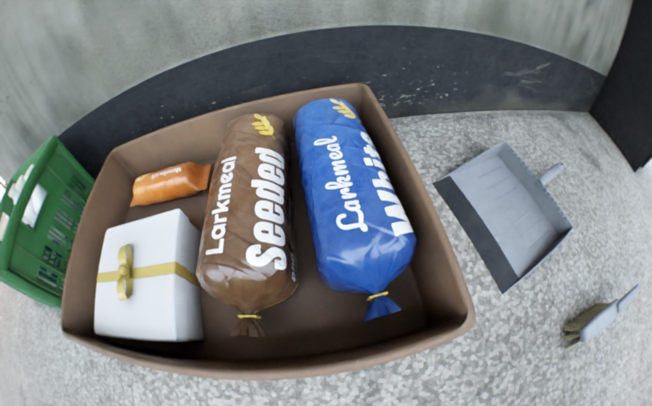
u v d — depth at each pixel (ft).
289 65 1.262
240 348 0.839
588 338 0.473
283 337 0.875
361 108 1.424
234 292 0.680
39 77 0.548
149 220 0.984
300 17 1.040
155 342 0.810
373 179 0.859
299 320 0.921
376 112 1.146
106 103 1.030
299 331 0.891
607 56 1.091
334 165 0.895
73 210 1.001
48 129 0.881
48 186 0.736
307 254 1.110
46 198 0.709
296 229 1.195
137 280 0.786
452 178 1.353
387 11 1.066
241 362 0.696
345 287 0.789
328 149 0.945
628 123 1.187
